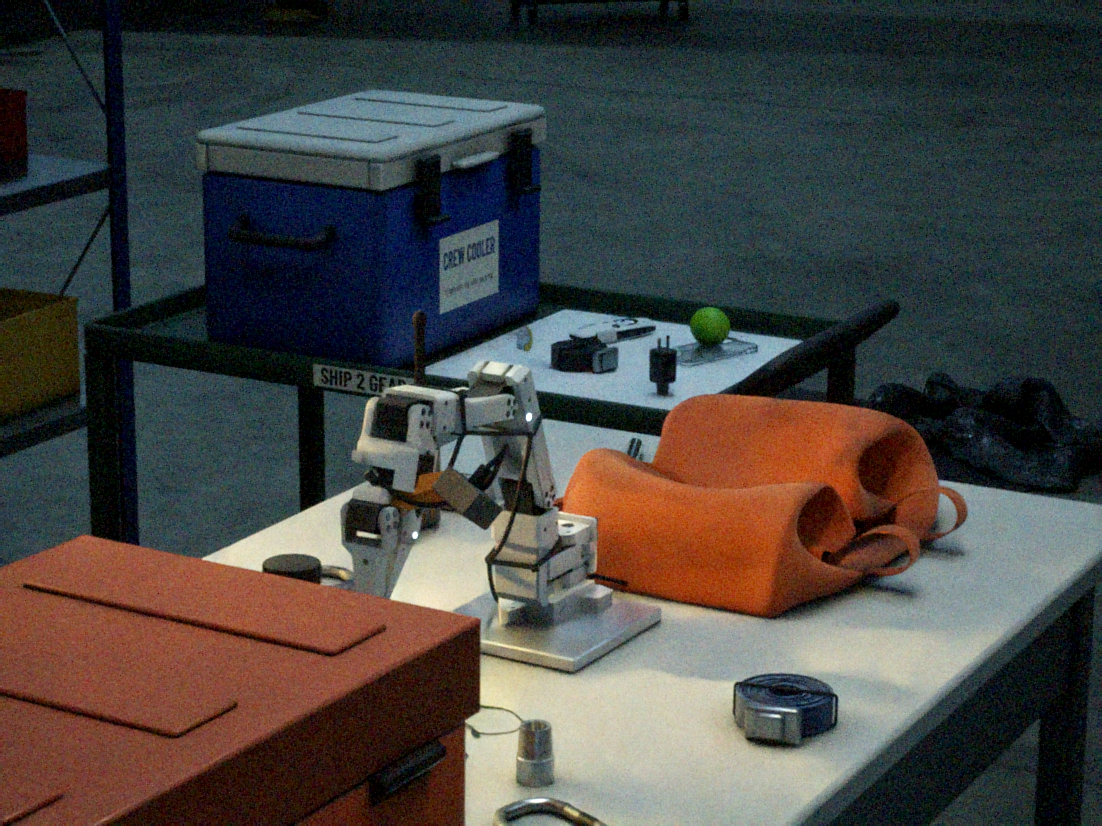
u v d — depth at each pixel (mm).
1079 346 7323
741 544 2536
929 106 11176
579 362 3800
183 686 1647
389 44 12814
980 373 7042
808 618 2525
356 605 1789
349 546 2218
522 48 12720
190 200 9166
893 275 8142
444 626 1751
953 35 13248
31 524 5774
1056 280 8092
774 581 2518
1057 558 2699
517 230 4040
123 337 3891
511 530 2422
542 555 2423
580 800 2122
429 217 3774
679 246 8518
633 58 12435
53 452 6290
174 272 8110
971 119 10871
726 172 9733
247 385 6874
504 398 2320
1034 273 8181
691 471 2796
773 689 2286
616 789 2143
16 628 1743
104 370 3935
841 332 3640
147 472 6143
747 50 12709
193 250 8407
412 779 1721
